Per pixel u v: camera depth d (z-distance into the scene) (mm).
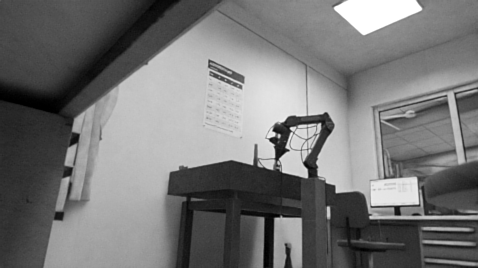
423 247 2520
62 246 1667
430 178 349
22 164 708
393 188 3242
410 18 3051
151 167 2101
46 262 1605
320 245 1727
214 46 2705
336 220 2591
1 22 495
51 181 740
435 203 387
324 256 1733
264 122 2953
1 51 582
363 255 3519
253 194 1767
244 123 2772
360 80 4074
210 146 2470
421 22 3097
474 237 2288
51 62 613
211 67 2632
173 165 2216
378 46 3530
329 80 3933
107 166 1907
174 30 426
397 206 3157
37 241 699
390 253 3311
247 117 2812
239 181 1641
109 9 452
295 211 2007
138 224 1967
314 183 1808
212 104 2562
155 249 2010
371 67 3975
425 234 2531
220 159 2512
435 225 2493
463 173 290
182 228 1964
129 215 1940
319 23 3208
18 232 679
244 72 2898
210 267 2259
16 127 713
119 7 447
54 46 556
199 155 2383
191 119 2396
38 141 738
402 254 3222
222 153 2538
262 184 1752
